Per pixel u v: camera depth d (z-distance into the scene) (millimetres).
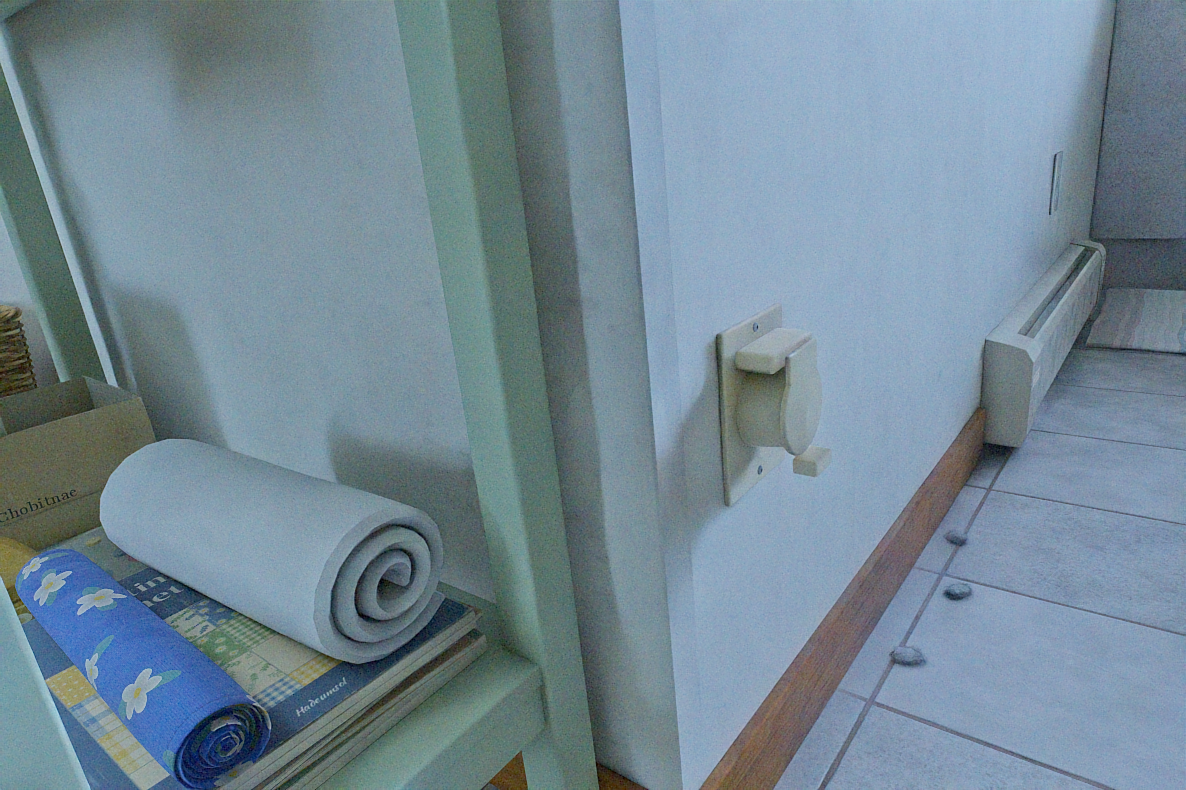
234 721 368
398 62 469
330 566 405
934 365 927
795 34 517
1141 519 977
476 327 418
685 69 417
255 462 524
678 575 485
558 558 482
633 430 450
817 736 692
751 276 512
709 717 550
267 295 660
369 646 436
